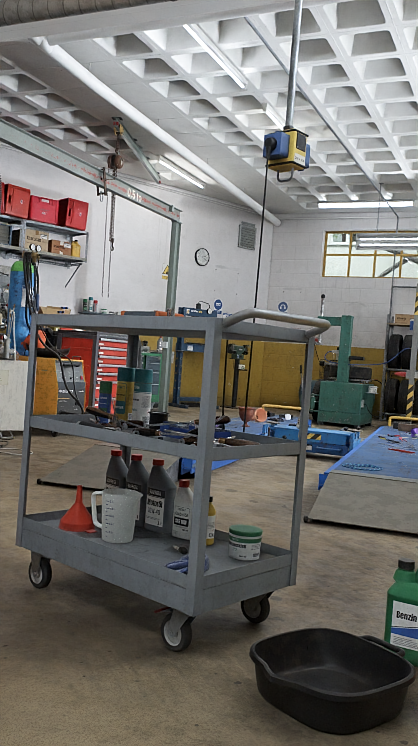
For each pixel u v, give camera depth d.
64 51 6.447
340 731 1.530
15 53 6.922
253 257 13.015
